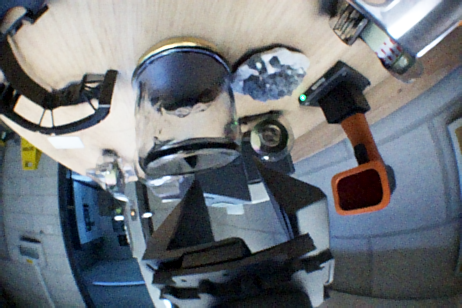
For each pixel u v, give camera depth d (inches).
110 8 2.20
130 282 86.90
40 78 2.53
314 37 4.61
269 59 4.74
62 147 6.58
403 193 7.43
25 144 25.68
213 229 55.20
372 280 7.96
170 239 2.99
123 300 57.51
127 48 3.55
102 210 162.55
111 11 2.29
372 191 4.83
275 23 3.98
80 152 8.10
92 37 2.65
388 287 6.06
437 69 3.68
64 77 3.19
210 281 2.08
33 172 32.07
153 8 2.74
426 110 5.53
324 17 3.72
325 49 5.24
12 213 18.78
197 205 4.79
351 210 5.56
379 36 2.58
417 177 6.43
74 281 25.26
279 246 2.30
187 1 2.85
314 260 2.03
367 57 5.70
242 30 4.11
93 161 10.07
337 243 12.82
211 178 9.53
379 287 6.93
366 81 7.08
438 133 4.79
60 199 35.99
